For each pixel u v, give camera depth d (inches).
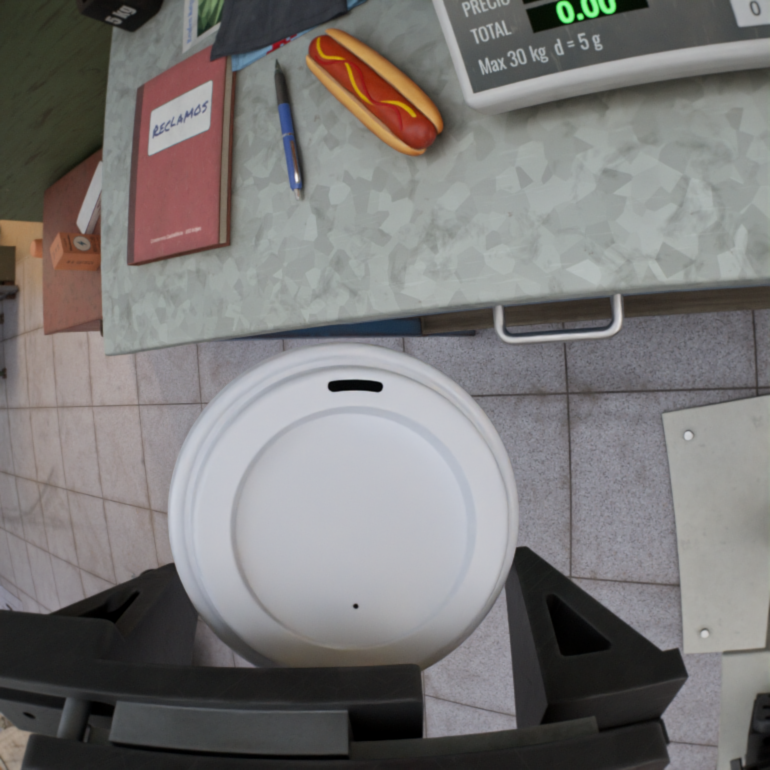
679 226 12.24
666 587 44.19
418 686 3.52
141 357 84.67
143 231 23.24
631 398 45.27
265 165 19.66
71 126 48.31
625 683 4.29
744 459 39.60
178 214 21.72
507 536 5.10
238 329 20.99
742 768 12.53
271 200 19.59
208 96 20.37
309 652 4.75
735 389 40.14
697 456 41.87
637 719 4.63
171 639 5.09
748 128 10.88
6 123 43.92
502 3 11.52
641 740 2.99
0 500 134.46
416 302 16.62
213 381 74.81
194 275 22.31
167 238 22.22
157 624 4.81
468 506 5.18
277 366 5.32
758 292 31.38
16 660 3.59
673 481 43.14
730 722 17.19
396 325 43.42
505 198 14.75
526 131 14.18
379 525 5.10
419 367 5.52
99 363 92.84
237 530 4.90
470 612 4.99
